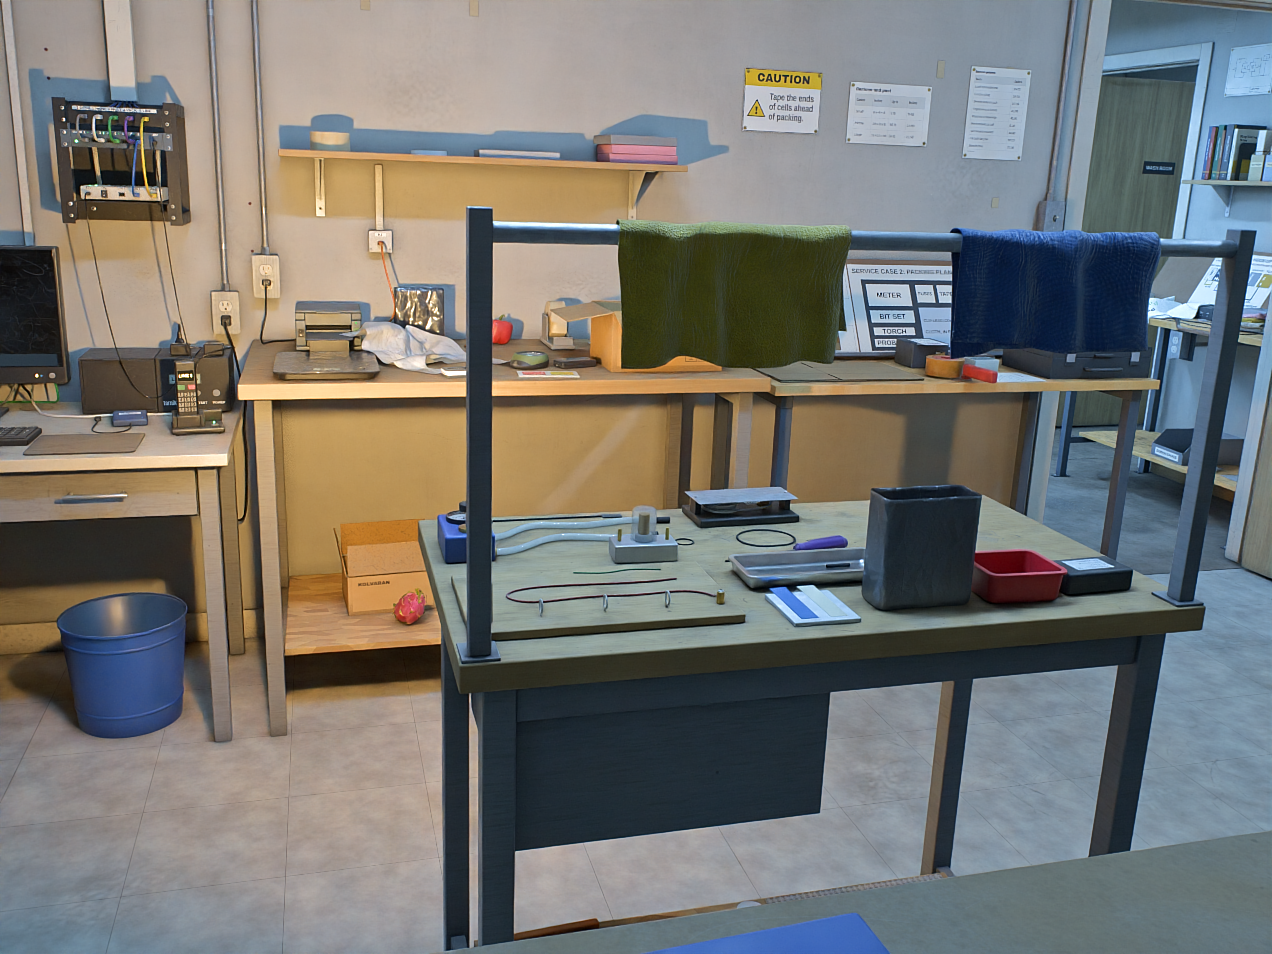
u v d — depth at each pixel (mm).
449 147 3212
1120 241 1354
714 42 3337
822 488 3811
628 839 2450
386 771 2686
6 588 3192
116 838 2383
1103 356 3306
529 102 3239
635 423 3573
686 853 2408
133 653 2733
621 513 1836
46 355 2837
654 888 2286
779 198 3513
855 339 3515
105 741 2774
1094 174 6469
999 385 3200
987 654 1492
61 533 3194
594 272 3415
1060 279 1340
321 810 2515
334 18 3048
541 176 3301
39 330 2819
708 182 3439
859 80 3486
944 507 1444
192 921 2134
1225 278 1425
